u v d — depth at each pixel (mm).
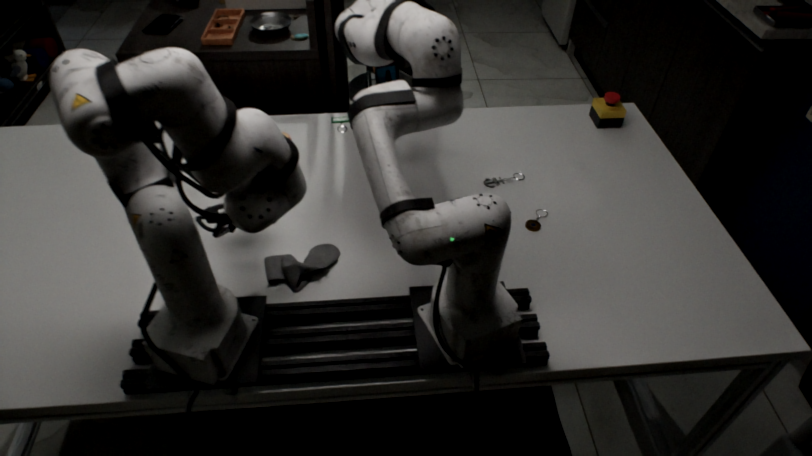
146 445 1624
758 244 1923
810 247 1689
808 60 1722
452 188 1278
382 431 1665
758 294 1064
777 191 1822
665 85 2271
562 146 1403
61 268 1086
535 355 924
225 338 851
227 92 1571
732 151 1965
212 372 852
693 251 1145
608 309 1034
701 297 1057
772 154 1839
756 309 1038
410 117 793
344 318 998
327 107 1770
